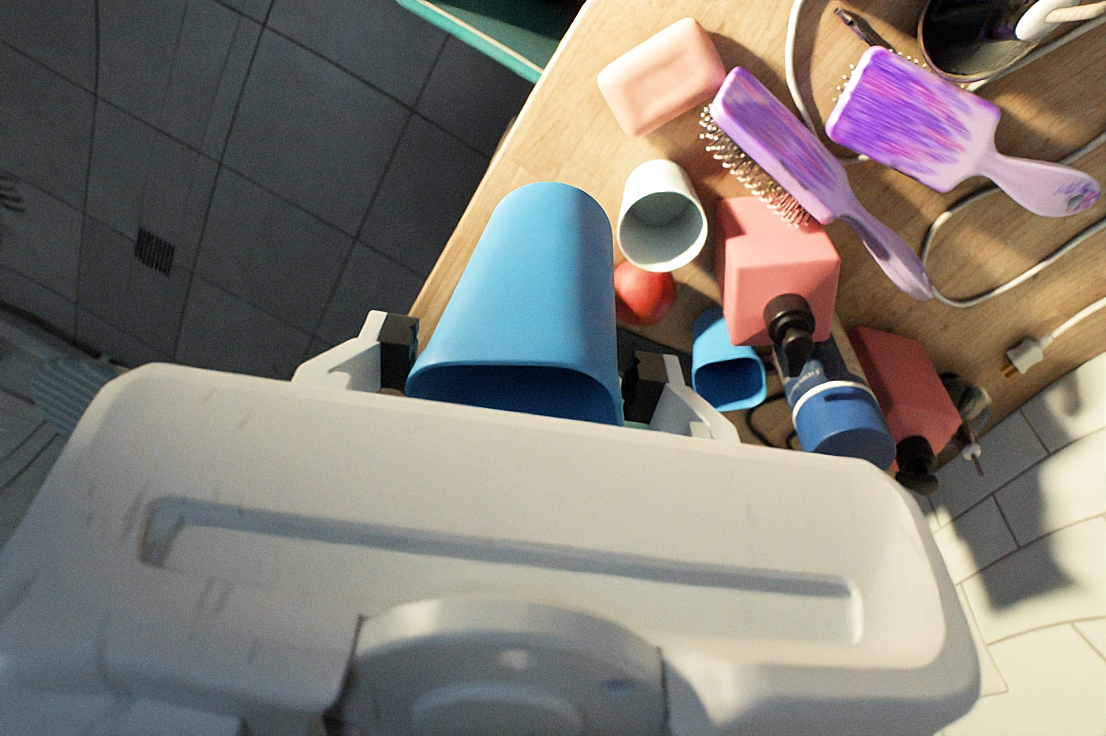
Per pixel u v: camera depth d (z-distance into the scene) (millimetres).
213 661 91
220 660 91
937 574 123
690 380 681
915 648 107
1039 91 455
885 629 114
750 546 127
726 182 541
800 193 445
